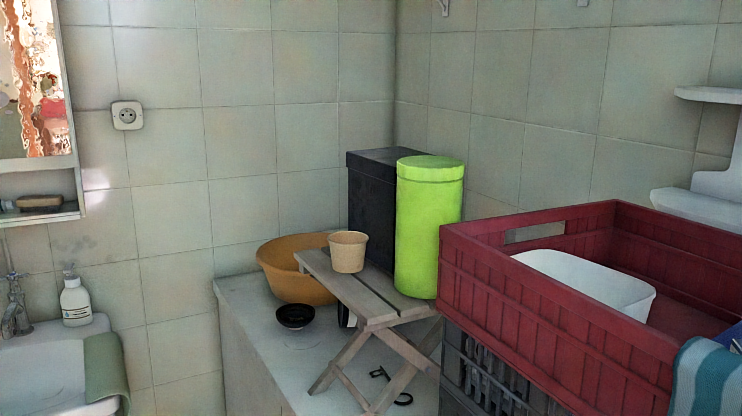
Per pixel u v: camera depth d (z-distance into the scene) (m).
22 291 1.348
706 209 0.815
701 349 0.433
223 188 1.567
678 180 0.944
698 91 0.781
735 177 0.849
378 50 1.682
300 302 1.437
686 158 0.927
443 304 0.763
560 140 1.165
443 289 0.762
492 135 1.355
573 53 1.107
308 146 1.655
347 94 1.672
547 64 1.171
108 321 1.433
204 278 1.609
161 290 1.559
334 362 1.085
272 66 1.543
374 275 0.957
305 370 1.155
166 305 1.576
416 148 1.670
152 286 1.544
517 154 1.286
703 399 0.429
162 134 1.454
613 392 0.517
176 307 1.592
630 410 0.502
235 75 1.502
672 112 0.938
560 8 1.122
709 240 0.753
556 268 0.797
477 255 0.678
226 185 1.569
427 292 0.864
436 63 1.525
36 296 1.411
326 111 1.654
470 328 0.710
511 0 1.241
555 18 1.137
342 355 1.083
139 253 1.504
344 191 1.752
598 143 1.080
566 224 0.851
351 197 1.049
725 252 0.739
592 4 1.053
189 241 1.560
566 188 1.167
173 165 1.487
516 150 1.287
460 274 0.717
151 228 1.502
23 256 1.374
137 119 1.378
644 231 0.847
